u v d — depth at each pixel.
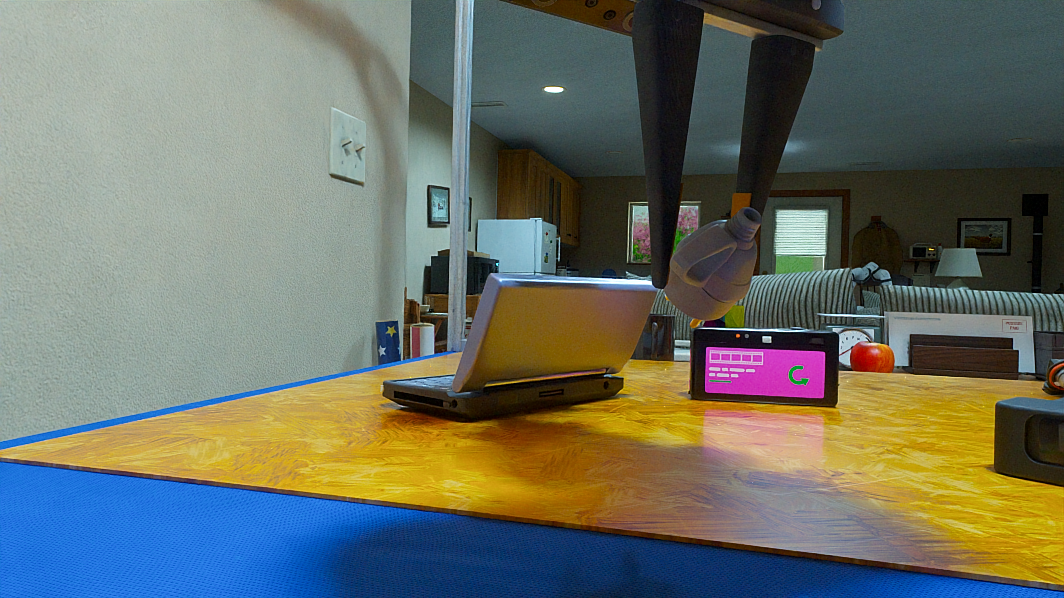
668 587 0.226
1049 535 0.281
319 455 0.376
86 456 0.364
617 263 9.166
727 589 0.226
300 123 1.128
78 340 0.757
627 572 0.237
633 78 4.946
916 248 8.076
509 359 0.490
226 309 0.975
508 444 0.414
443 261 5.382
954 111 5.634
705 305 0.337
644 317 0.593
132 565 0.234
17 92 0.688
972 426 0.515
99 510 0.288
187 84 0.897
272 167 1.063
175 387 0.890
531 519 0.282
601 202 9.226
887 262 8.188
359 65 1.299
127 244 0.814
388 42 1.404
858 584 0.233
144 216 0.837
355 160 1.283
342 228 1.256
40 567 0.231
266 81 1.045
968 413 0.573
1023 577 0.237
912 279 8.226
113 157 0.794
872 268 6.117
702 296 0.332
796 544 0.261
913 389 0.714
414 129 5.196
